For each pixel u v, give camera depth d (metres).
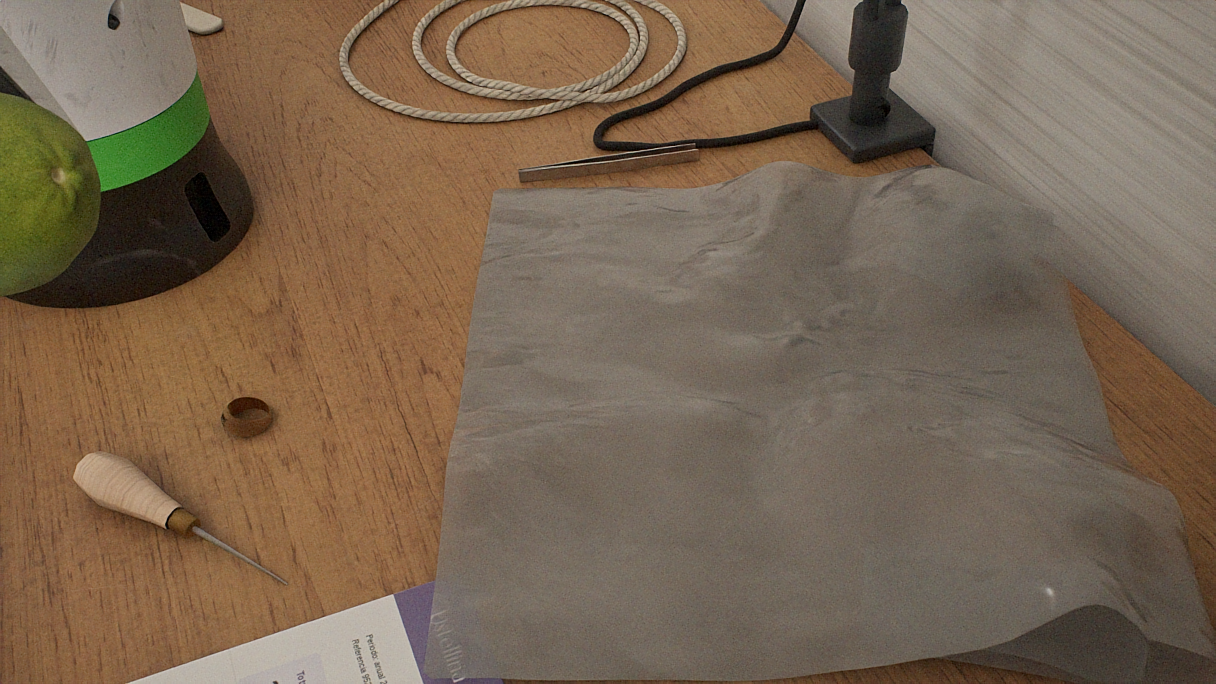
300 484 0.620
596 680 0.533
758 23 0.958
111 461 0.603
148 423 0.654
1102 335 0.688
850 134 0.820
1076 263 0.767
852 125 0.828
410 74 0.914
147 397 0.669
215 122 0.869
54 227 0.353
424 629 0.551
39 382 0.679
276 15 0.983
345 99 0.890
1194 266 0.680
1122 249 0.727
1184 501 0.601
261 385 0.673
